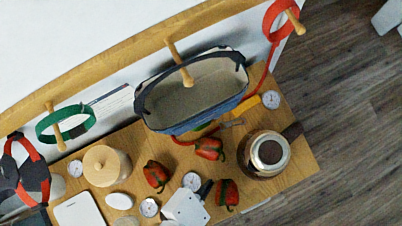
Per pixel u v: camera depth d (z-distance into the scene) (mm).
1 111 553
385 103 1804
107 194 1022
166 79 773
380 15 1754
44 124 577
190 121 754
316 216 1724
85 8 418
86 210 999
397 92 1809
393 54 1851
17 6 334
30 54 445
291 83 1859
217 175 1013
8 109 554
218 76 869
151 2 490
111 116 950
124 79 736
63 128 835
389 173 1732
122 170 922
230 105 764
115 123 1041
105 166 903
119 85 754
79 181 1034
